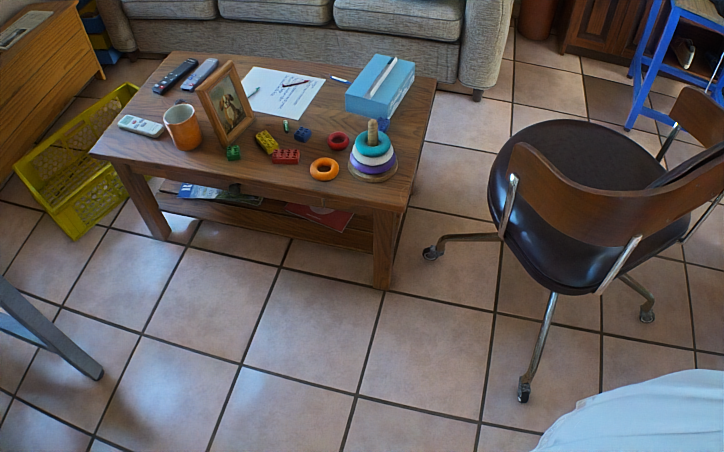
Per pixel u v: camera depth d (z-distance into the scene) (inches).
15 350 53.03
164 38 80.52
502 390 48.93
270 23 73.42
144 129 48.52
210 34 77.76
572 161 40.80
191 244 61.84
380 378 50.46
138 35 81.33
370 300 56.09
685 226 38.36
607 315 53.29
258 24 74.04
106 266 60.25
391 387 49.82
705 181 27.03
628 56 79.49
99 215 64.90
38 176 68.07
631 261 36.72
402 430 47.05
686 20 69.93
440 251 56.56
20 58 64.52
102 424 47.79
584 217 29.55
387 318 54.64
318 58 76.72
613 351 50.56
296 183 43.89
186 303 56.66
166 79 53.77
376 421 47.72
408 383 49.99
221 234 62.61
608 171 40.02
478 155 69.42
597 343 51.31
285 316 55.26
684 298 53.80
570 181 29.03
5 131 65.38
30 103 69.25
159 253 61.16
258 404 49.18
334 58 75.83
